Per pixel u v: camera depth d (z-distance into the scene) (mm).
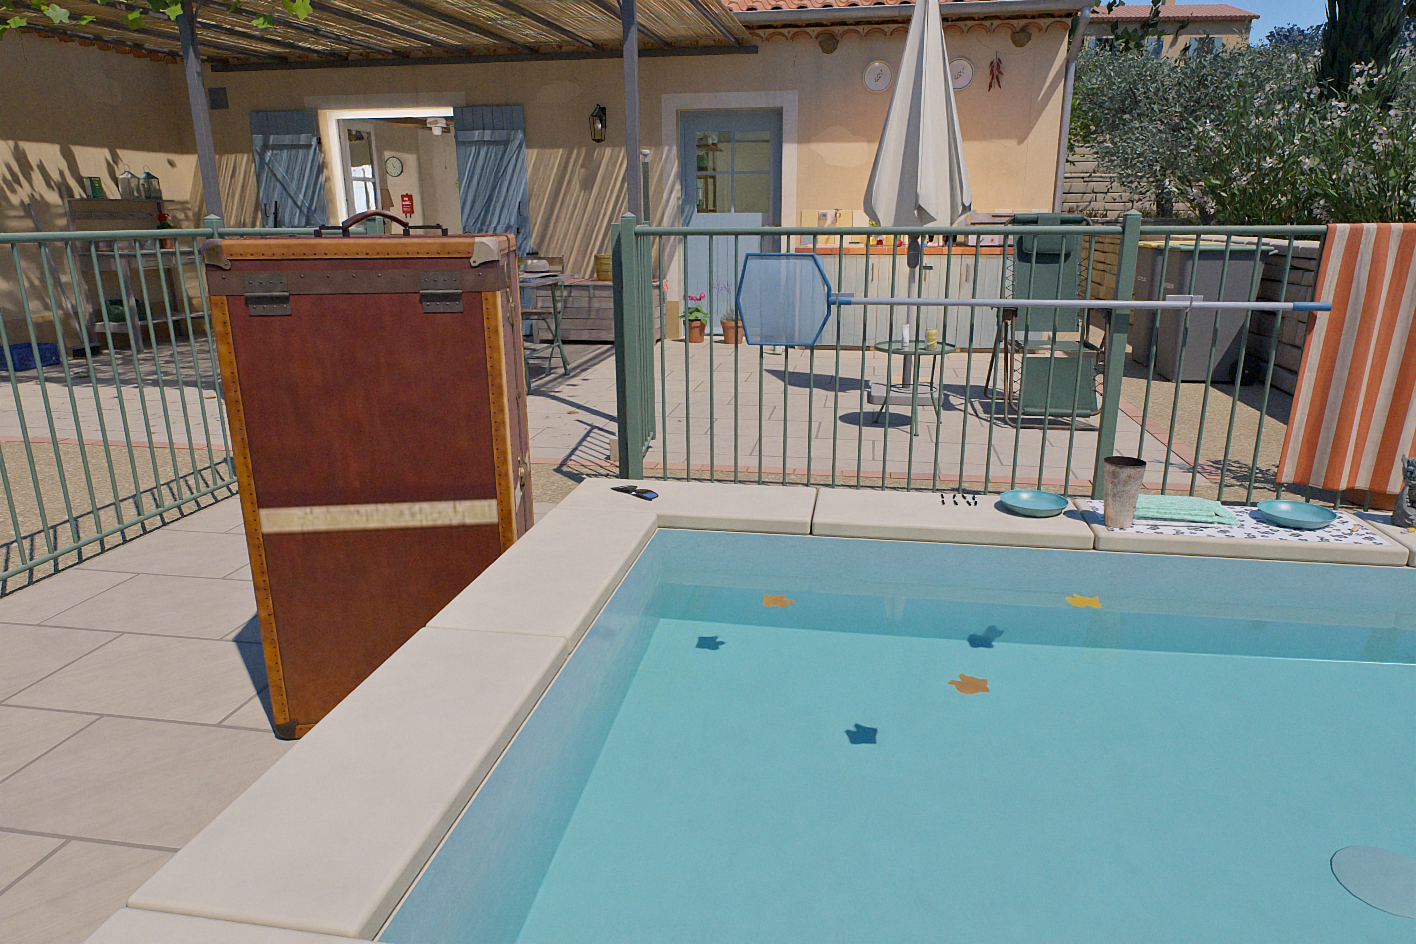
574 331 8393
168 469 4339
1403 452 3153
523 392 2362
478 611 1533
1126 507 1896
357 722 1198
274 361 1863
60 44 7759
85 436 5010
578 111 8400
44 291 7707
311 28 7033
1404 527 1914
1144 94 20250
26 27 6708
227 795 1898
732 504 2089
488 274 1866
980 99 7806
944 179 5397
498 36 7468
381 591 2024
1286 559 1838
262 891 899
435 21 6934
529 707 1281
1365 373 3104
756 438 4883
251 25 6994
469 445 1959
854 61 7892
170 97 8988
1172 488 3954
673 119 8276
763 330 3419
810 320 3371
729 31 7541
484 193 8680
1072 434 3364
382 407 1915
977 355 7684
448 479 1974
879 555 1980
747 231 3355
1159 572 1887
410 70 8557
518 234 8729
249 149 9036
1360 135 9728
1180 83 21194
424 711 1224
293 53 8497
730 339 8389
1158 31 48532
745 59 8036
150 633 2640
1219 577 1869
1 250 7311
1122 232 3144
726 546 2035
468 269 1858
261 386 1874
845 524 1975
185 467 4386
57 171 7782
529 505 2411
